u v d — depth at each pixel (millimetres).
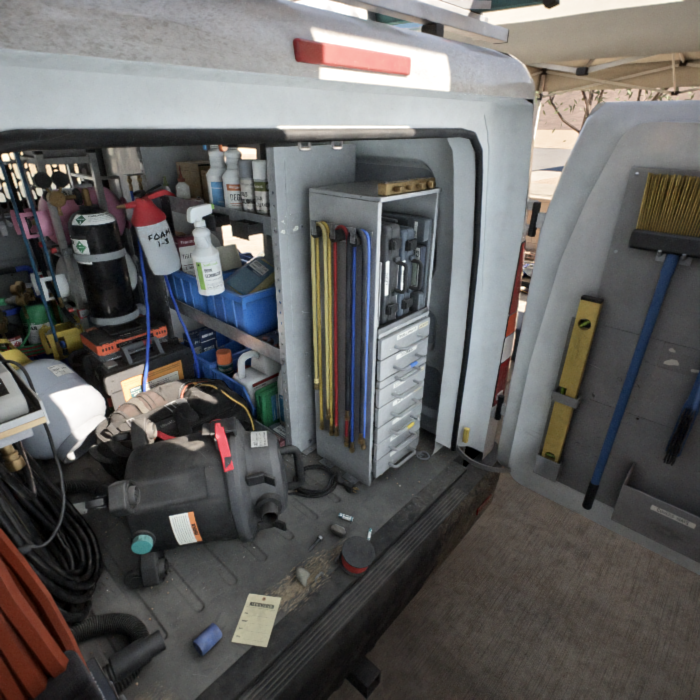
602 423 1327
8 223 3068
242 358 1853
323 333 1497
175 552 1357
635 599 1846
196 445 1249
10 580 176
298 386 1640
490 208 1331
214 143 643
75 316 2111
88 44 445
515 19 2588
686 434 1124
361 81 717
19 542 966
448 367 1583
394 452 1631
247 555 1350
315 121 772
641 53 2146
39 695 182
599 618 1773
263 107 690
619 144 1083
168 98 584
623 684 1565
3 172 1645
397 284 1395
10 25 400
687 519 1177
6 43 402
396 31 784
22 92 477
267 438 1308
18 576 270
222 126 654
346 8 1493
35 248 1877
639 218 1077
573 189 1216
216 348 2180
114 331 1916
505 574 1943
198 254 1495
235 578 1286
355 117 836
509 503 2306
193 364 2125
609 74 4202
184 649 1109
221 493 1184
